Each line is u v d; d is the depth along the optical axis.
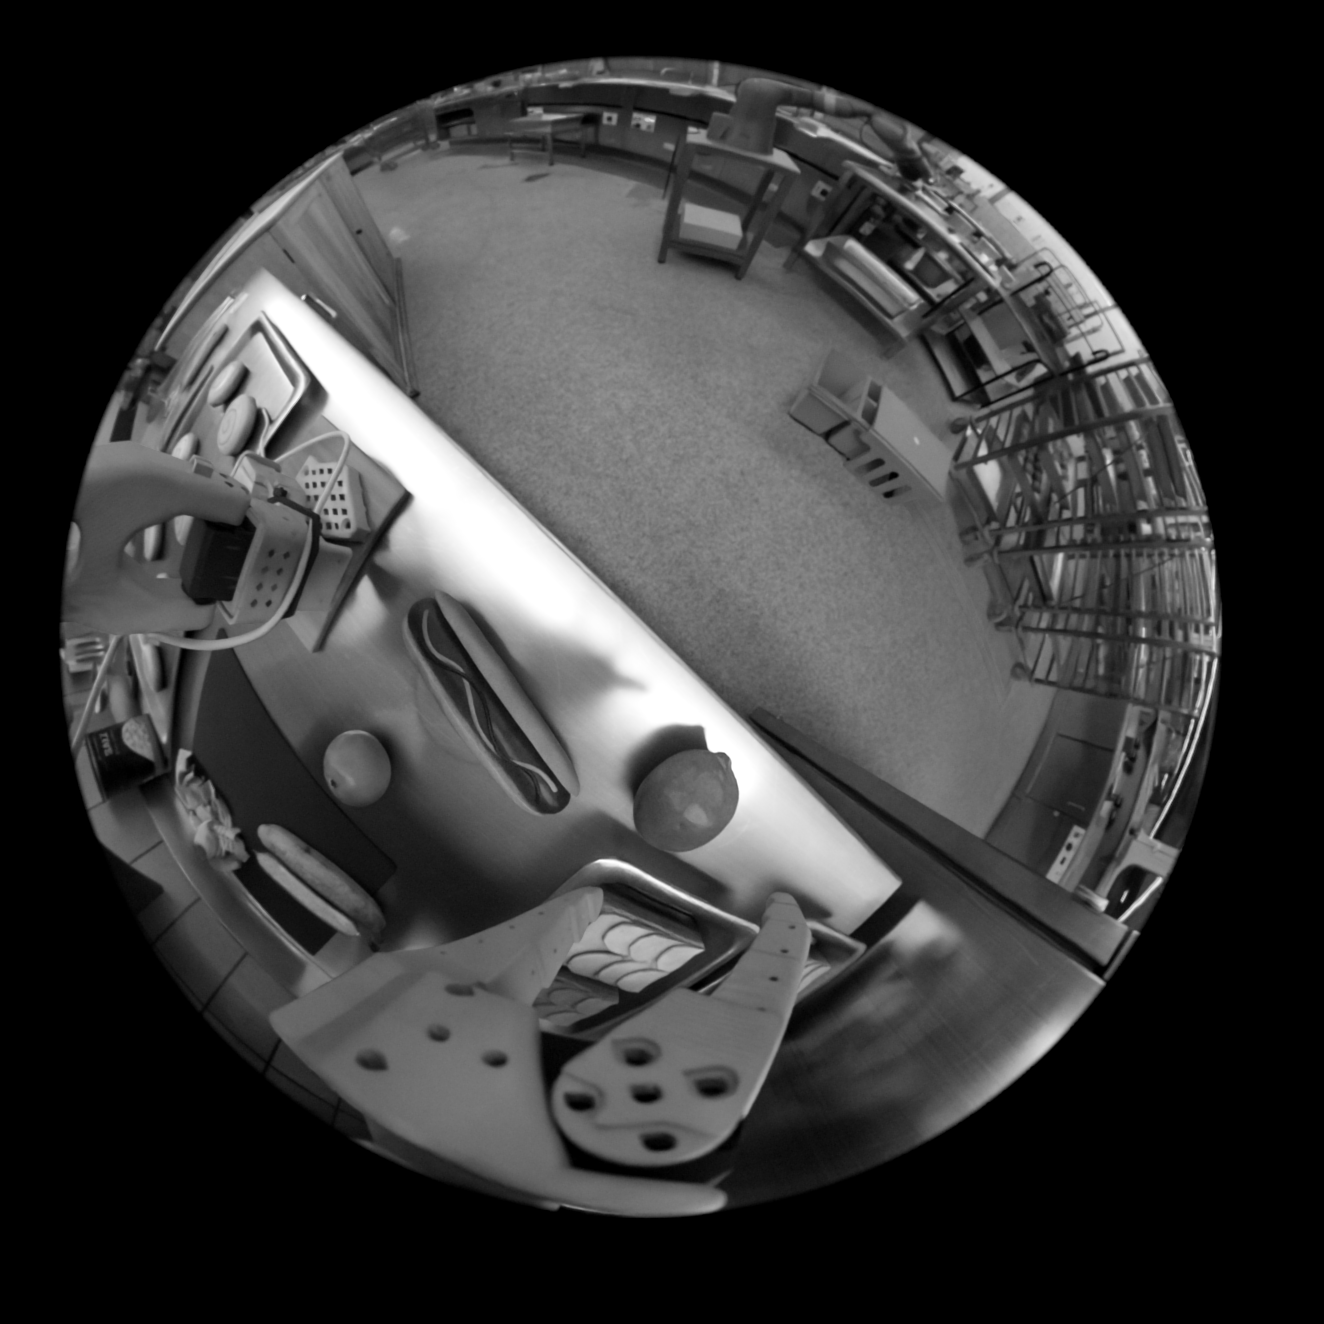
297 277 0.212
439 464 0.194
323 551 0.129
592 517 1.081
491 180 0.784
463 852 0.213
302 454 0.167
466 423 1.005
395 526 0.193
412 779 0.205
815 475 1.156
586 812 0.221
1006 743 1.449
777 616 1.172
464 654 0.180
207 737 0.168
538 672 0.211
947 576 1.267
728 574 1.142
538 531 0.205
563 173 0.847
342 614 0.192
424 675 0.175
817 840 0.245
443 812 0.209
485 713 0.177
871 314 1.143
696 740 0.225
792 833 0.241
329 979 0.193
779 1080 0.155
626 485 1.085
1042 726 1.545
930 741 1.319
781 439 1.132
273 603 0.105
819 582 1.183
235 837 0.166
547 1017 0.187
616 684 0.217
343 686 0.195
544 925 0.066
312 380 0.167
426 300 0.909
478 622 0.205
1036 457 0.778
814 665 1.202
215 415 0.138
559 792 0.189
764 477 1.134
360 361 0.174
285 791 0.188
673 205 0.650
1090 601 1.397
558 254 0.958
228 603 0.082
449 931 0.216
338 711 0.195
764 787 0.234
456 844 0.212
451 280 0.910
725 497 1.124
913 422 0.908
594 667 0.215
